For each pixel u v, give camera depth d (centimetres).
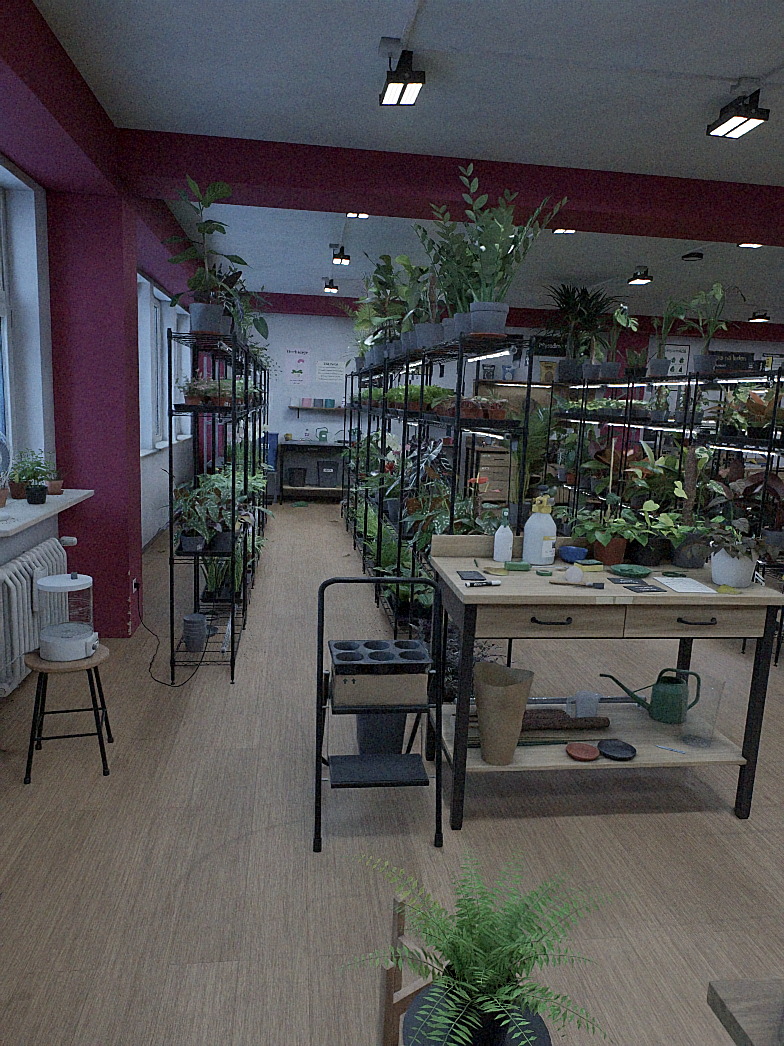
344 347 1048.5
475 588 250.7
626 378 639.4
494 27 269.1
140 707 351.2
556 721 289.8
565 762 264.4
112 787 279.8
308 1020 179.0
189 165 396.0
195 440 448.7
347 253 700.6
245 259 754.3
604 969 199.3
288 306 995.3
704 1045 176.7
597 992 191.3
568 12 256.8
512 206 325.7
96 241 406.7
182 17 271.4
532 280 807.3
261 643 448.8
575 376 797.5
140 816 261.5
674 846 257.1
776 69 291.0
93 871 230.7
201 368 991.8
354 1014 181.3
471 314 317.8
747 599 255.9
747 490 474.0
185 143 393.9
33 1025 174.3
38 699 279.6
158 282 720.6
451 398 359.4
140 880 227.4
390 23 269.4
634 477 628.7
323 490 1080.7
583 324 784.3
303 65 306.6
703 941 211.4
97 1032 173.2
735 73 297.4
